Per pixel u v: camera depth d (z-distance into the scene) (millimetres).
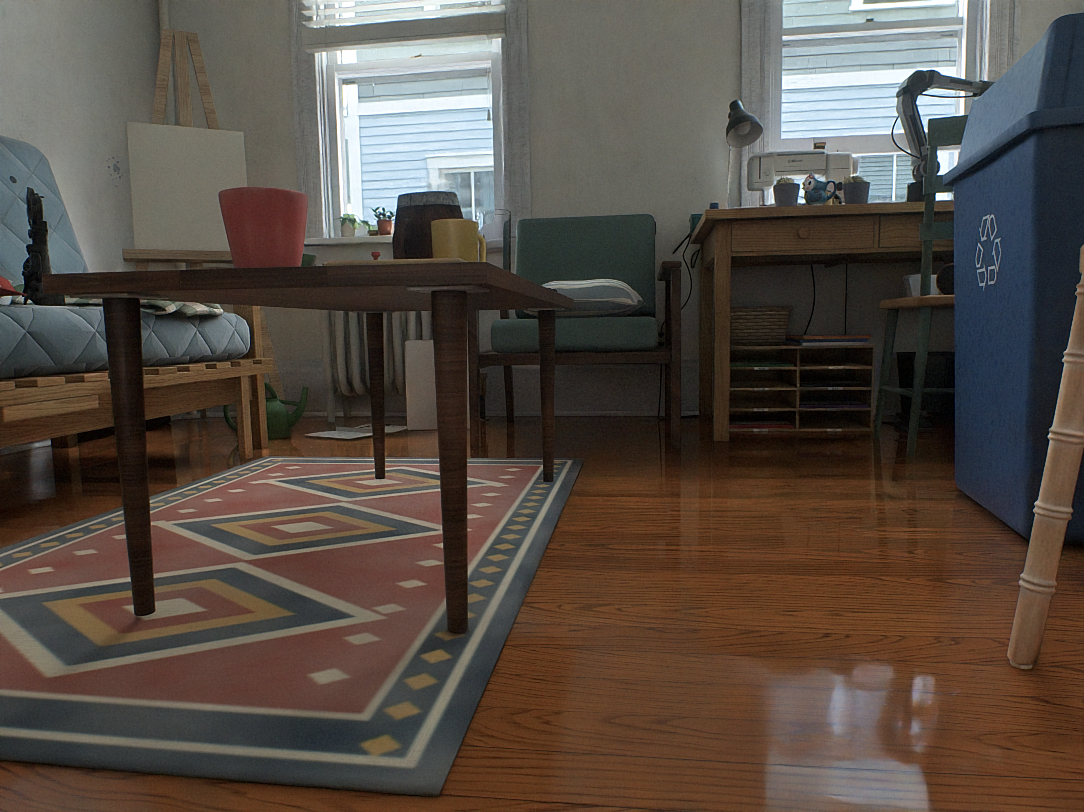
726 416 2338
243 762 626
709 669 791
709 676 775
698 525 1363
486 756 637
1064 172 1107
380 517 1449
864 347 2463
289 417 2617
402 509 1510
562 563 1159
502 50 2952
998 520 1352
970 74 2783
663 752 638
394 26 2943
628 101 2928
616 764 622
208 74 3156
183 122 2695
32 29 2480
